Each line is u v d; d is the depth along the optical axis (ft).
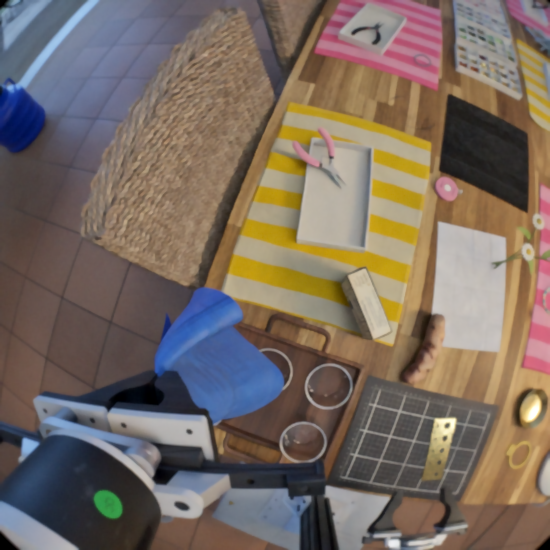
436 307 1.880
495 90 2.188
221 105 1.772
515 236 1.929
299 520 2.177
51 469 0.229
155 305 4.508
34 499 0.181
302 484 0.339
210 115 1.751
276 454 1.769
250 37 1.675
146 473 0.314
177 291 4.528
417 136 2.115
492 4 2.438
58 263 4.750
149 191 1.466
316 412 1.781
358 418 1.777
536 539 3.126
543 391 1.647
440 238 1.961
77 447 0.277
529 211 1.957
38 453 0.250
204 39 1.471
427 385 1.792
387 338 1.859
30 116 4.889
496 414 1.698
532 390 1.707
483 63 2.219
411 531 3.575
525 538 3.190
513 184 1.991
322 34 2.363
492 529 3.381
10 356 4.487
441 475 1.642
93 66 5.692
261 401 1.178
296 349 1.861
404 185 2.038
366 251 1.972
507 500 1.539
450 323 1.854
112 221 1.258
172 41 5.609
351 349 1.869
